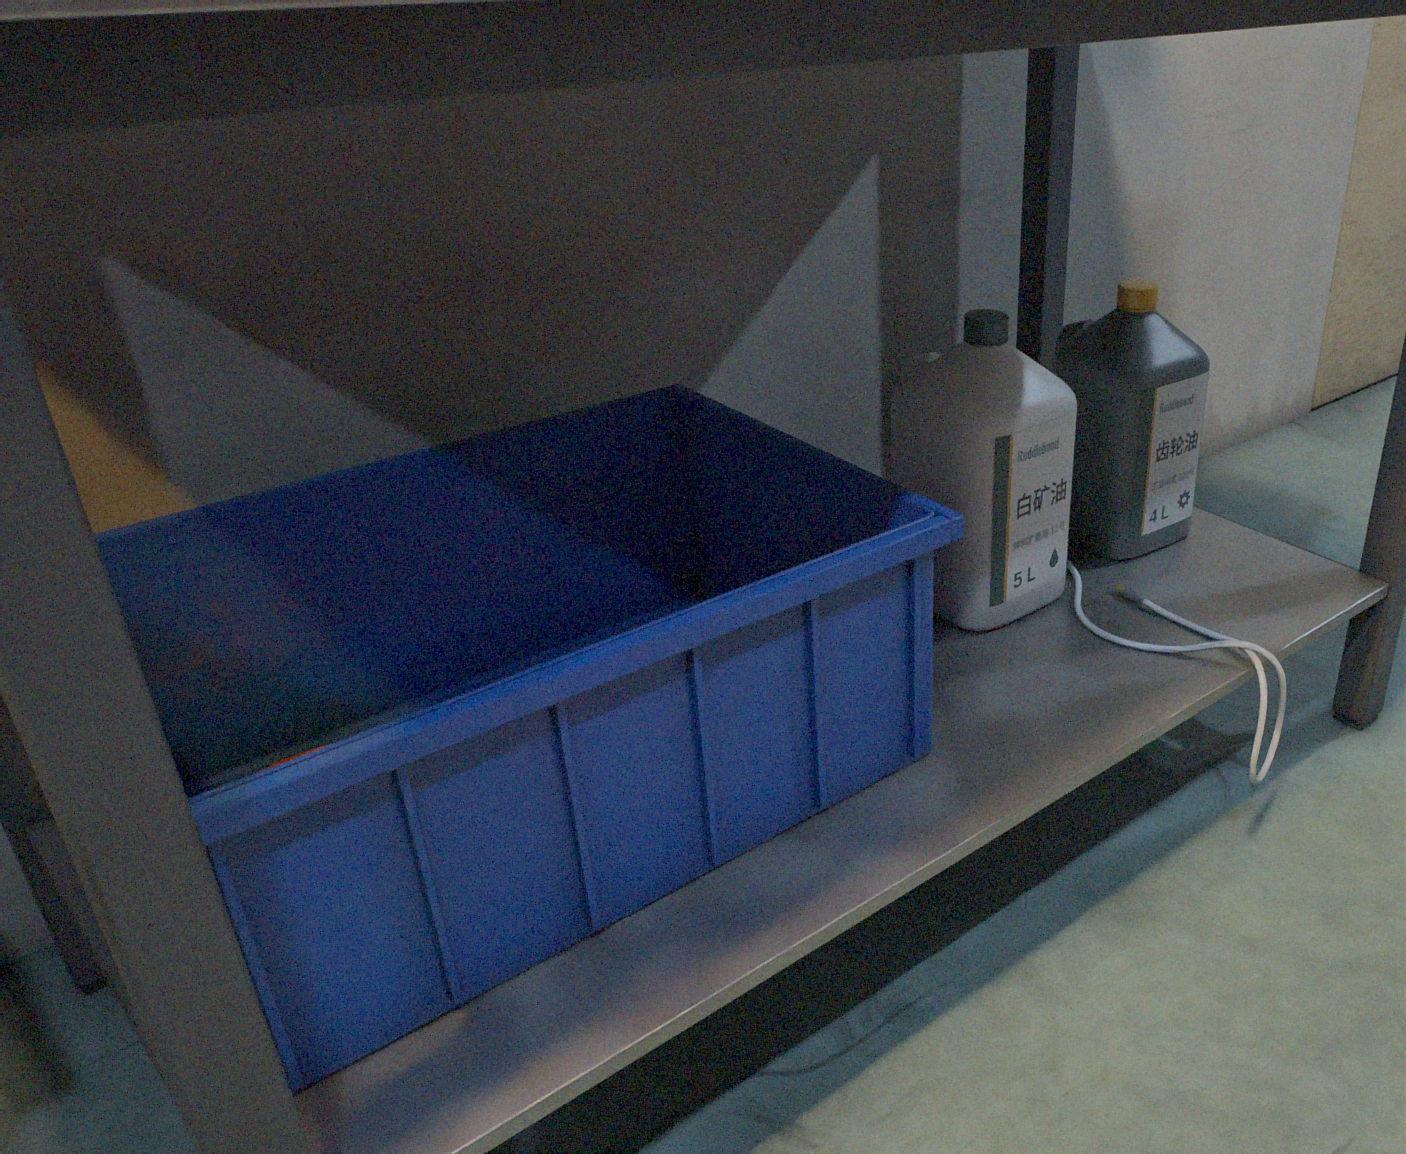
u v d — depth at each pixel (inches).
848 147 58.32
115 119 18.65
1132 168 72.50
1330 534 79.38
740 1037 44.11
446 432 50.06
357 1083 32.30
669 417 49.35
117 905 22.64
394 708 45.77
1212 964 47.73
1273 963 47.87
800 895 38.65
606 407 47.33
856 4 26.68
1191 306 81.42
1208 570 57.52
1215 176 78.12
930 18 28.13
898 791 43.13
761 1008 45.25
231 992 24.81
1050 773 44.24
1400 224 96.09
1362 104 86.51
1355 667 59.82
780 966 36.74
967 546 50.19
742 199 55.45
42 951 46.54
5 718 39.65
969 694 48.32
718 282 56.18
